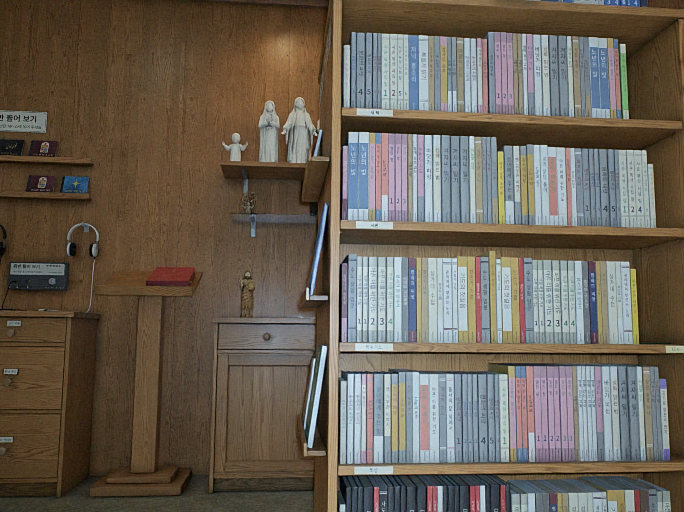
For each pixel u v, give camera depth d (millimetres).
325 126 1788
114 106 3646
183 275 3221
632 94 1884
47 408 2992
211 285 3578
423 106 1603
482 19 1686
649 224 1623
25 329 3024
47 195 3494
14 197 3495
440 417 1517
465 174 1593
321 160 1562
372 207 1562
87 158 3538
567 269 1591
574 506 1520
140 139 3638
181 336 3529
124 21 3711
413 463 1492
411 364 1765
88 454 3370
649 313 1774
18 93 3604
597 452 1545
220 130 3688
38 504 2838
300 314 3605
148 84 3680
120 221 3572
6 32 3638
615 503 1529
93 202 3571
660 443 1558
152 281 3111
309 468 3117
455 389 1528
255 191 3664
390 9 1638
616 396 1564
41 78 3626
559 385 1553
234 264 3604
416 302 1545
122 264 3546
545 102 1638
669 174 1695
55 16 3676
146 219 3587
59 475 2961
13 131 3573
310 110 3752
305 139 3552
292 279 3624
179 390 3494
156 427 3168
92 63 3664
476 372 1616
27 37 3646
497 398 1536
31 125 3586
